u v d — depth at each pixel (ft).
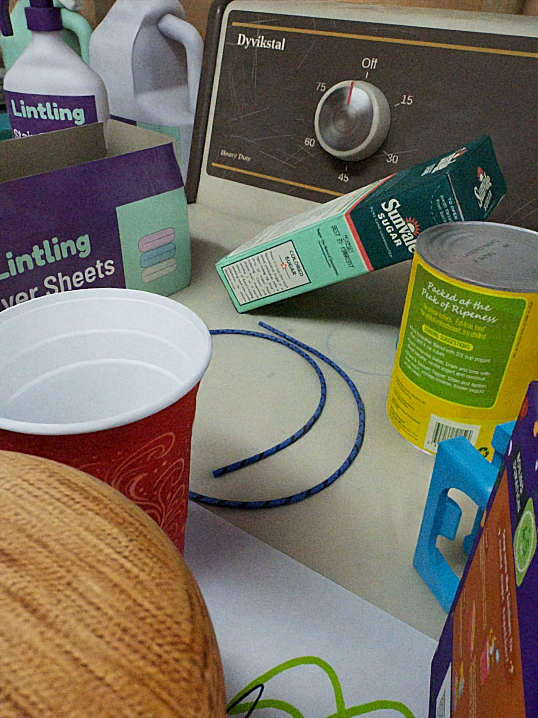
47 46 1.895
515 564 0.417
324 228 1.166
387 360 1.255
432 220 1.047
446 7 2.125
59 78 1.918
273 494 0.937
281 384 1.175
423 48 1.514
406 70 1.547
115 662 0.200
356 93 1.552
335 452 1.020
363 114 1.554
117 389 0.769
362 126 1.562
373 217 1.102
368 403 1.133
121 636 0.208
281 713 0.666
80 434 0.519
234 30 1.782
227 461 0.994
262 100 1.782
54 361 0.723
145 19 2.289
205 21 2.671
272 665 0.710
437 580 0.779
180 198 1.362
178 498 0.683
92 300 0.718
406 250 1.102
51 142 1.366
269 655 0.720
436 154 1.551
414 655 0.726
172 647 0.208
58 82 1.920
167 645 0.208
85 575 0.227
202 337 0.651
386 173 1.631
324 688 0.690
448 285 0.861
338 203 1.262
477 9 2.142
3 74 3.151
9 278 1.112
